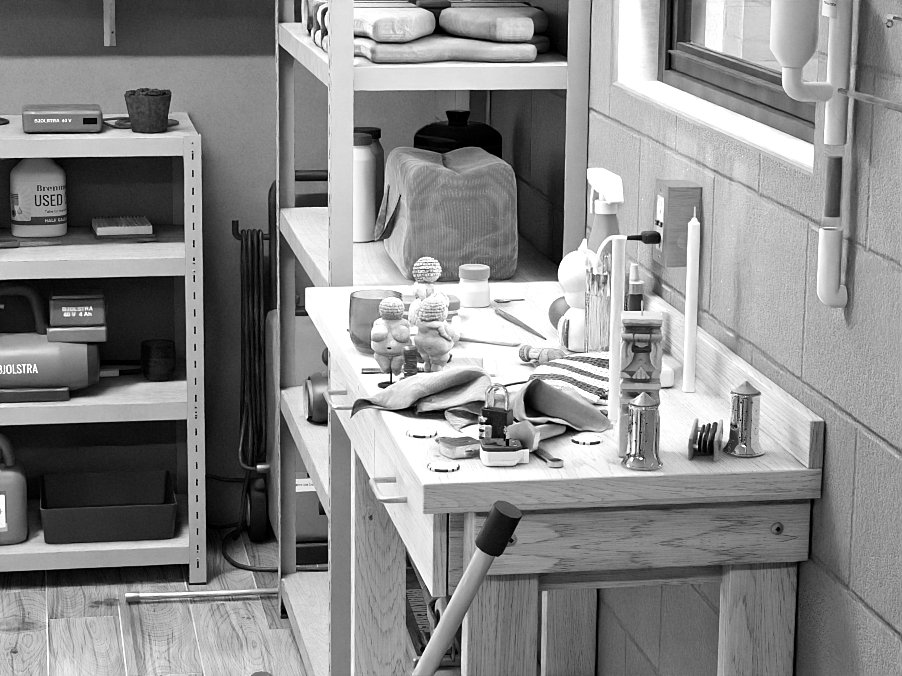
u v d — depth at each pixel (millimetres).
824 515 2822
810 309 2852
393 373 3197
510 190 4036
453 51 3980
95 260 4990
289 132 4785
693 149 3341
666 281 3504
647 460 2800
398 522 3129
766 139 3103
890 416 2593
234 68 5383
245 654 4754
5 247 5098
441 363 3192
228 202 5448
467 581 2458
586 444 2911
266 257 5491
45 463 5505
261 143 5431
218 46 5366
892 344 2581
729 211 3175
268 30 5378
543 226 4347
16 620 4942
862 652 2703
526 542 2802
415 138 4514
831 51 2658
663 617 3574
